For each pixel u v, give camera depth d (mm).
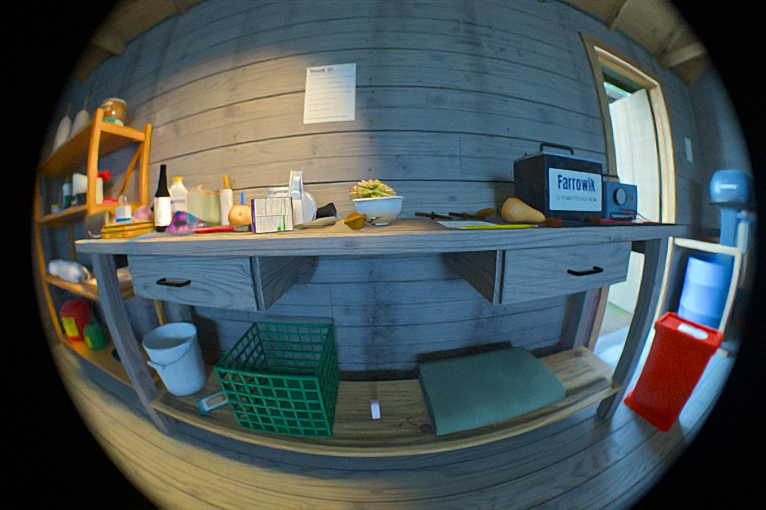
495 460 595
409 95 893
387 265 972
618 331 1239
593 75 902
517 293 457
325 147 902
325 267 959
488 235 413
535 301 1035
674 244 1069
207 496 325
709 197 993
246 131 870
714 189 704
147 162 820
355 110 890
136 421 474
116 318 448
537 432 679
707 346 316
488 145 935
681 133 988
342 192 888
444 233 408
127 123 787
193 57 785
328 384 679
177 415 488
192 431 588
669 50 727
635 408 562
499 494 442
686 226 1088
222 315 960
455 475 559
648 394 530
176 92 805
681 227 455
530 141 941
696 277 844
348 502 456
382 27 843
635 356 556
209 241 385
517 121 928
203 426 492
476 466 585
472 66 887
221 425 524
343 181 927
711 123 794
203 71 806
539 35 872
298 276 684
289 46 829
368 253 406
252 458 566
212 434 617
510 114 922
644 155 1244
